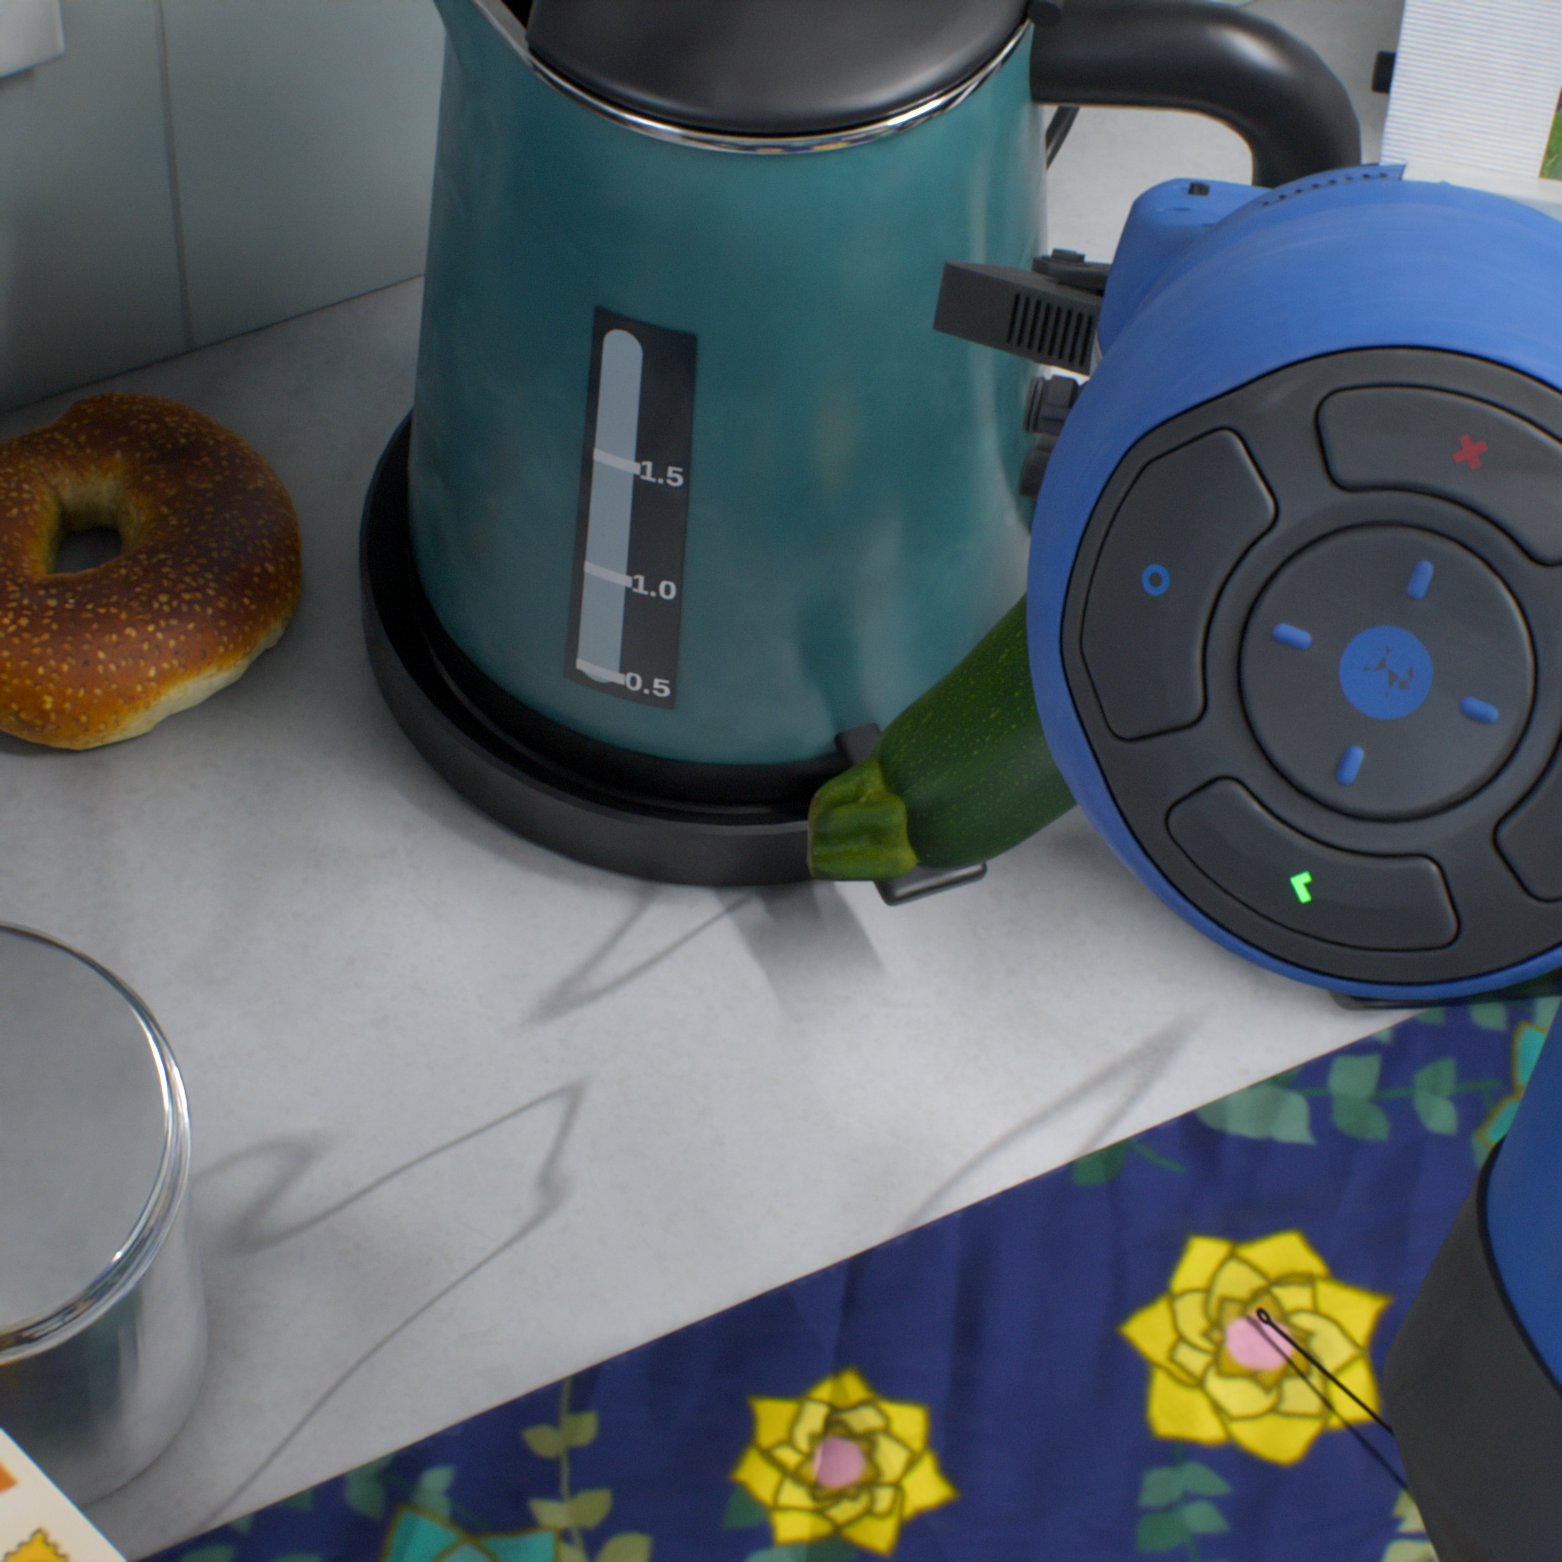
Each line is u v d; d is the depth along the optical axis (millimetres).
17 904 981
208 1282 920
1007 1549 886
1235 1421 908
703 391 893
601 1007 970
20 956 823
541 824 990
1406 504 441
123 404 1051
